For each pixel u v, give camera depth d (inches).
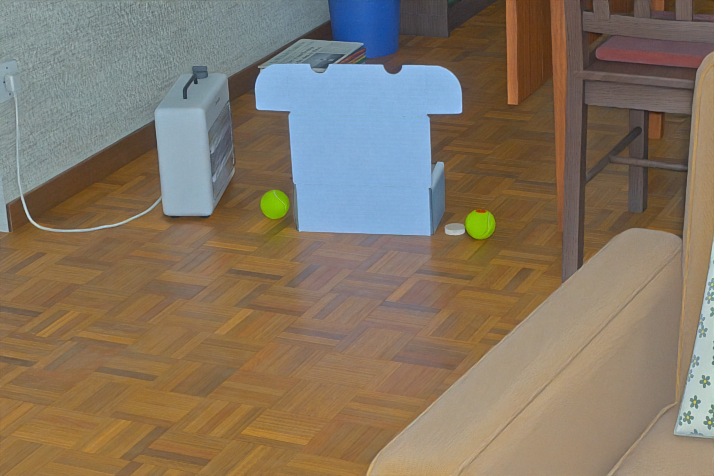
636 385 90.10
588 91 144.39
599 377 85.06
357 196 160.85
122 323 146.01
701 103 92.29
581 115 144.68
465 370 134.99
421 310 145.65
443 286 150.01
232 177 177.80
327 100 158.00
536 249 156.64
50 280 155.21
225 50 199.58
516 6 151.72
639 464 86.24
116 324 145.88
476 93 200.07
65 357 140.44
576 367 83.49
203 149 164.43
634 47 144.87
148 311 148.02
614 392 87.22
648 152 178.98
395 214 160.72
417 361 136.83
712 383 85.91
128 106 182.78
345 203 161.33
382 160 159.06
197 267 156.41
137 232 164.96
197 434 127.40
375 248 158.60
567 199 147.15
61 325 146.20
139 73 183.96
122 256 159.62
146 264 157.60
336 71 156.87
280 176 177.42
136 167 181.98
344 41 215.23
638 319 89.60
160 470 122.75
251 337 142.31
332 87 157.47
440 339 140.31
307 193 161.74
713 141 91.83
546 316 86.66
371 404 130.50
